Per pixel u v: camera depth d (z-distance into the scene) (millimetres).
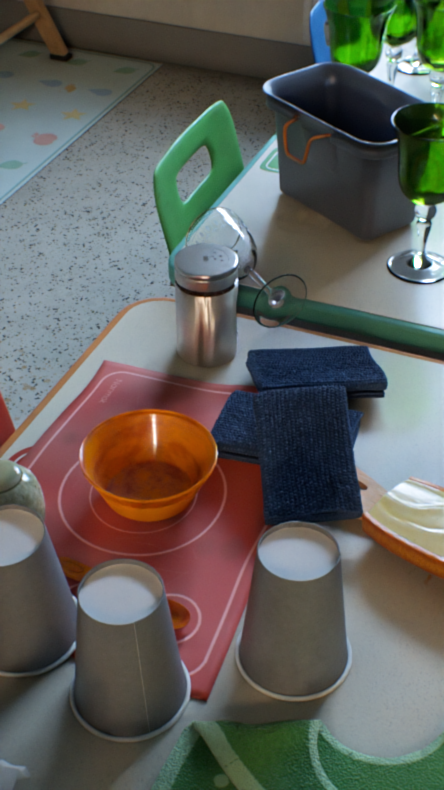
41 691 870
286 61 2937
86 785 808
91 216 2436
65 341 2083
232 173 1695
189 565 967
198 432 1039
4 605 837
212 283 1123
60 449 1081
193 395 1146
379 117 1402
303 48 2899
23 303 2180
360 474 1046
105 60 3081
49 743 834
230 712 854
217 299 1136
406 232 1396
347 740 835
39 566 832
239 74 3011
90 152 2667
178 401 1138
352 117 1439
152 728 836
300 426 1016
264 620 835
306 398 1031
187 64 3053
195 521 1008
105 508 1021
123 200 2489
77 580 951
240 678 878
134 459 1062
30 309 2164
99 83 2965
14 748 831
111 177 2571
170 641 815
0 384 1984
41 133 2740
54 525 1005
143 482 1043
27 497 939
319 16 1952
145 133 2743
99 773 815
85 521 1009
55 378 1997
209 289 1127
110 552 979
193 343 1170
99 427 1037
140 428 1057
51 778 812
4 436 1243
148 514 990
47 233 2382
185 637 907
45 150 2671
